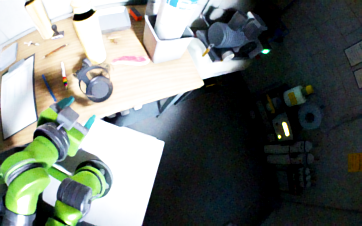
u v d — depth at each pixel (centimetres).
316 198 83.6
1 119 18.5
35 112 26.5
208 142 140.6
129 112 99.3
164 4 27.1
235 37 65.2
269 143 123.2
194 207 113.1
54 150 12.6
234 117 163.4
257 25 58.7
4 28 16.6
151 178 50.2
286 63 113.0
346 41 41.2
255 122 157.2
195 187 120.6
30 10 17.5
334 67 61.7
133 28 48.1
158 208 102.4
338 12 36.6
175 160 123.1
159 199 105.9
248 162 151.5
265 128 166.0
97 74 38.0
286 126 100.4
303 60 92.6
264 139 170.8
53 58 33.1
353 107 48.5
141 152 52.3
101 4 43.7
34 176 7.0
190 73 50.3
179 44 40.0
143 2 53.9
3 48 21.6
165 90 44.7
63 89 32.6
